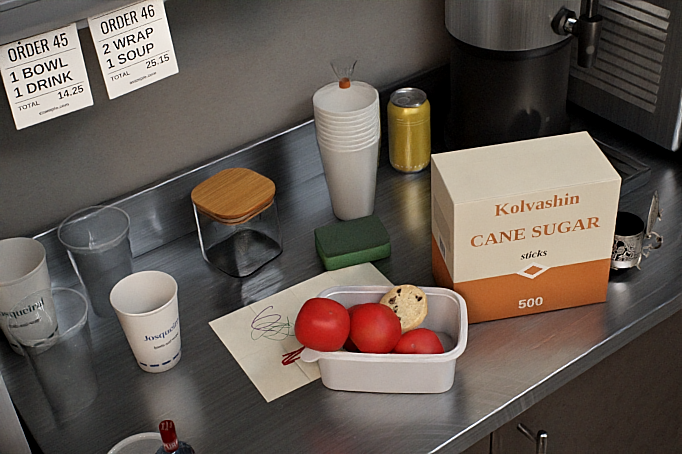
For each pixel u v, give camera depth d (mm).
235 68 1346
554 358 1167
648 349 1324
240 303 1283
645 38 1424
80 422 1132
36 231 1270
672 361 1388
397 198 1452
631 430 1414
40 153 1228
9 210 1239
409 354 1090
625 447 1430
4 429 1013
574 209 1141
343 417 1112
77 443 1107
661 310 1235
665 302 1235
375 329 1088
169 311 1137
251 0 1310
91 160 1277
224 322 1253
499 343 1193
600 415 1330
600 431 1354
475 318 1218
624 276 1279
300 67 1414
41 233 1266
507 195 1113
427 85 1567
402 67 1537
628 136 1549
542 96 1429
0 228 1244
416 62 1551
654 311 1225
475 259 1160
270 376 1171
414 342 1117
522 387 1133
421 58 1553
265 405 1135
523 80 1404
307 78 1431
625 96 1501
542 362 1163
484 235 1141
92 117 1248
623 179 1406
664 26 1386
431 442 1075
